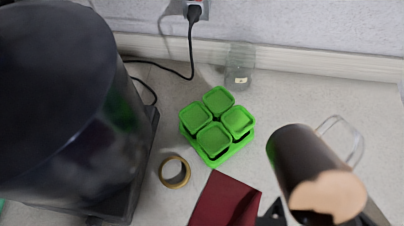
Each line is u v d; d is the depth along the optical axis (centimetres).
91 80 26.5
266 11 50.4
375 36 51.2
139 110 40.3
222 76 65.4
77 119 24.6
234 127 50.1
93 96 25.9
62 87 25.7
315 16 49.4
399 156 52.5
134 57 70.3
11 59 27.2
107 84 27.0
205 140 49.0
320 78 63.6
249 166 53.1
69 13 31.9
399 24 47.6
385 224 46.1
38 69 26.7
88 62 27.4
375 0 44.0
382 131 55.5
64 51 28.1
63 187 30.2
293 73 64.8
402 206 47.5
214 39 60.1
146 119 45.3
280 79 64.1
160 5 53.6
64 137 23.8
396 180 50.0
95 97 25.9
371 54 55.5
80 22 30.9
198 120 51.3
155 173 53.3
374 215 47.0
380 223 46.3
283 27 53.4
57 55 27.8
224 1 50.0
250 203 47.6
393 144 53.9
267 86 63.2
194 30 58.8
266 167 52.8
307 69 62.7
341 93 61.1
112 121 30.4
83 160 28.7
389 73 58.7
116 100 30.3
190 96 62.8
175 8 53.7
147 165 54.3
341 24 50.0
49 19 31.2
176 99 62.5
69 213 46.9
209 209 48.9
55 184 28.5
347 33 51.8
